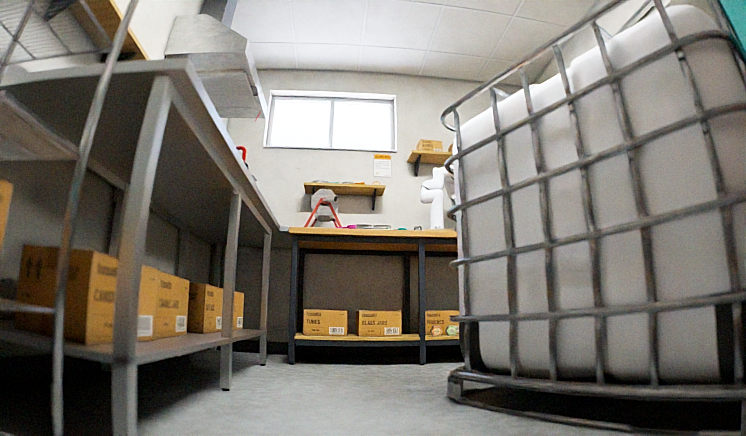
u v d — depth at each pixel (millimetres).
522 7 2741
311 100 3689
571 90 1122
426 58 3480
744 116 663
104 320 796
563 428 891
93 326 748
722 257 661
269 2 2756
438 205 2785
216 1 2457
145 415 921
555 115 1165
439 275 3248
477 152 1480
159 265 2100
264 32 3104
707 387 623
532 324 1133
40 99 870
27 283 738
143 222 761
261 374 1910
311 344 2431
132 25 1571
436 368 2291
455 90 3758
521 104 1302
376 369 2283
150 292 1035
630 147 888
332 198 2915
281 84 3595
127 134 1134
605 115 993
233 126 3434
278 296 3076
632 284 863
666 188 811
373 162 3464
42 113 945
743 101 636
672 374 734
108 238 1537
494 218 1355
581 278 1007
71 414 772
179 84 885
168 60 828
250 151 3384
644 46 880
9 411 642
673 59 801
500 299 1271
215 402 1207
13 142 585
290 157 3404
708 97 719
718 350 628
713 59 717
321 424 1053
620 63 952
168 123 1080
